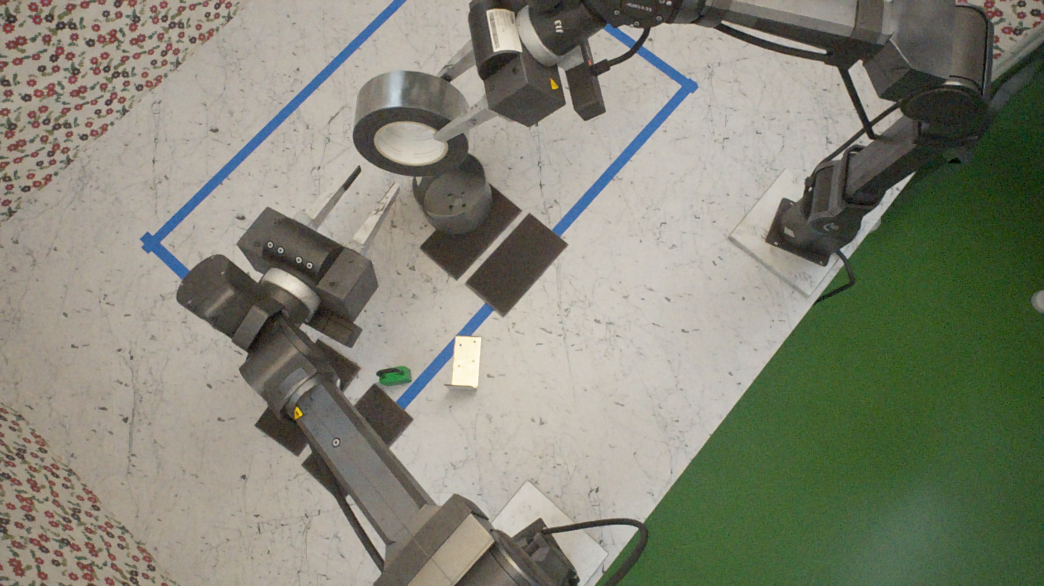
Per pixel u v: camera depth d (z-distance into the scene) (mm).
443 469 869
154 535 853
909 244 1674
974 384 1582
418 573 433
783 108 996
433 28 1041
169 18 958
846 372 1594
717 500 1523
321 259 600
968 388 1580
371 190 972
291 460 875
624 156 980
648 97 1004
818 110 995
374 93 675
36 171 952
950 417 1563
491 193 945
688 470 1541
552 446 875
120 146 996
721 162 975
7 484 750
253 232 628
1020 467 1532
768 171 971
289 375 527
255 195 973
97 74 926
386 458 483
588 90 635
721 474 1538
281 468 872
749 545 1497
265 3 1057
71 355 915
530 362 904
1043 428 1554
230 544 849
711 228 949
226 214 966
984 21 526
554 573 644
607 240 947
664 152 981
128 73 965
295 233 608
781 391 1584
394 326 919
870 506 1515
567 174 974
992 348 1603
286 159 987
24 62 832
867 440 1552
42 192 979
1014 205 1696
